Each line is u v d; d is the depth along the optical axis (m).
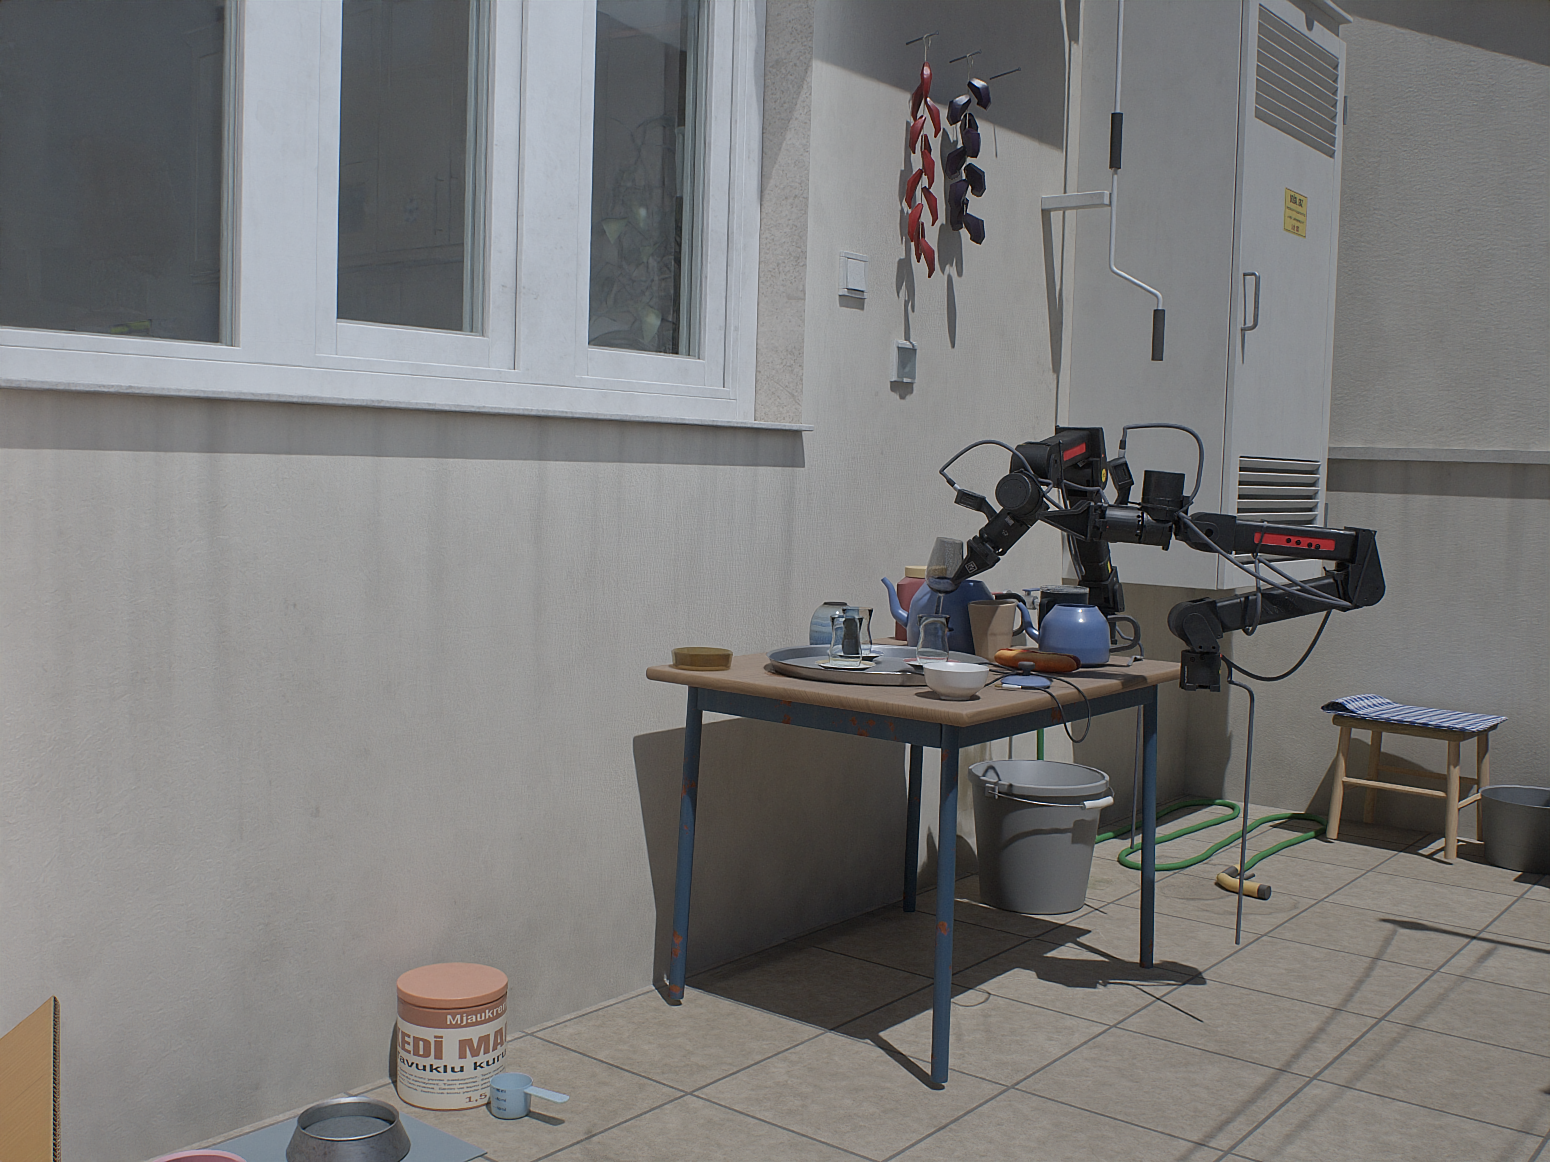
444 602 2.205
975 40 3.195
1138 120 3.479
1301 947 2.914
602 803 2.490
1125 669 2.606
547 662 2.372
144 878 1.866
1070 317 3.600
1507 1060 2.349
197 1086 1.942
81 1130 1.820
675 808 2.631
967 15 3.165
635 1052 2.310
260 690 1.977
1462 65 3.767
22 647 1.727
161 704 1.869
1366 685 3.990
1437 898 3.278
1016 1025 2.469
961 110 3.082
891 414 3.051
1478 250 3.767
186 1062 1.928
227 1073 1.976
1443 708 3.870
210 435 1.895
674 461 2.565
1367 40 3.909
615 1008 2.495
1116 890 3.291
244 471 1.936
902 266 3.044
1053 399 3.564
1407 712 3.757
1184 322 3.434
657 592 2.556
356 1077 2.140
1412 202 3.861
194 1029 1.934
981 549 2.551
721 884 2.743
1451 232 3.805
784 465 2.796
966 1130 2.066
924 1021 2.477
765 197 2.857
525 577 2.324
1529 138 3.679
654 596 2.551
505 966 2.348
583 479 2.404
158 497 1.846
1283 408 3.622
